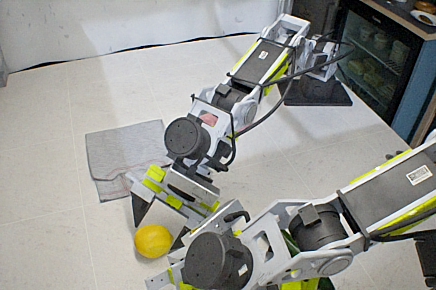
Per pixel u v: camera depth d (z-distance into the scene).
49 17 1.062
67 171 0.806
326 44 0.927
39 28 1.081
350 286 0.625
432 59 1.410
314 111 1.011
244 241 0.412
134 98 1.023
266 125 0.956
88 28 1.124
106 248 0.666
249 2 1.291
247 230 0.415
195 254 0.389
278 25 0.725
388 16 1.447
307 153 0.882
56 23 1.079
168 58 1.198
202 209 0.626
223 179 0.809
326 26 1.906
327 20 1.884
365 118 1.000
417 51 1.395
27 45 1.095
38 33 1.091
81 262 0.640
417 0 1.595
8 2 0.974
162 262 0.652
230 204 0.473
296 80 1.109
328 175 0.830
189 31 1.282
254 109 0.632
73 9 1.065
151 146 0.854
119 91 1.046
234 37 1.334
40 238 0.671
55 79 1.088
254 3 1.295
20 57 1.102
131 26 1.194
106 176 0.789
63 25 1.089
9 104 0.987
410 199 0.364
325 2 1.855
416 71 1.416
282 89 1.067
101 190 0.760
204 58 1.206
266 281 0.366
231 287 0.377
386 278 0.635
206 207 0.650
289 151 0.885
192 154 0.548
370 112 1.023
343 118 0.994
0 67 1.046
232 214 0.450
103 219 0.715
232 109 0.579
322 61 0.878
